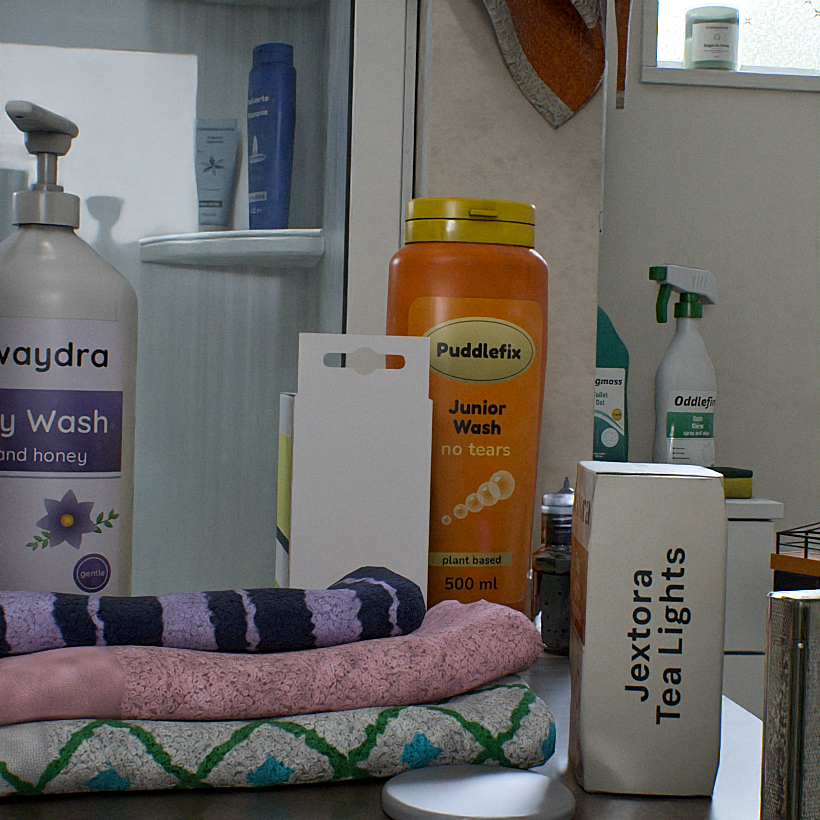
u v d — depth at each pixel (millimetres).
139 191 1751
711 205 1846
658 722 439
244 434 1775
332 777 439
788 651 401
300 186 1767
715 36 1837
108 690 435
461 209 687
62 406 654
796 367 1866
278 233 1583
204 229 1704
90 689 434
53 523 655
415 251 688
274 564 1783
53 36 1734
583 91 795
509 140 800
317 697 458
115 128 1746
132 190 1750
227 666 454
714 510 437
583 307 808
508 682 486
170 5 1750
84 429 657
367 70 840
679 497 437
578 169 806
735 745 506
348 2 1311
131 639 469
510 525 699
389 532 628
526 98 800
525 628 486
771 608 408
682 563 437
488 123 799
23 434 653
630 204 1833
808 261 1864
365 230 842
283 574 641
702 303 1732
